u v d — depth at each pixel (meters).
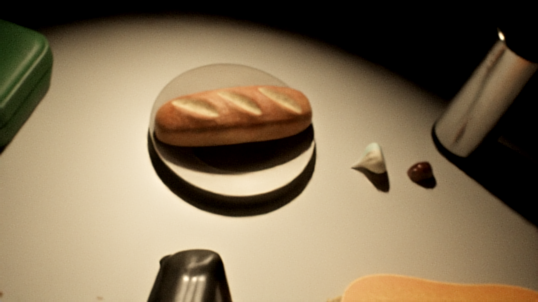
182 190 0.716
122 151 0.731
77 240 0.658
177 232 0.684
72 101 0.759
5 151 0.703
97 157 0.720
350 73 0.872
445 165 0.808
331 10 2.054
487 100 0.720
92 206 0.683
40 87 0.724
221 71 0.809
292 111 0.733
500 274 0.729
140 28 0.849
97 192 0.694
